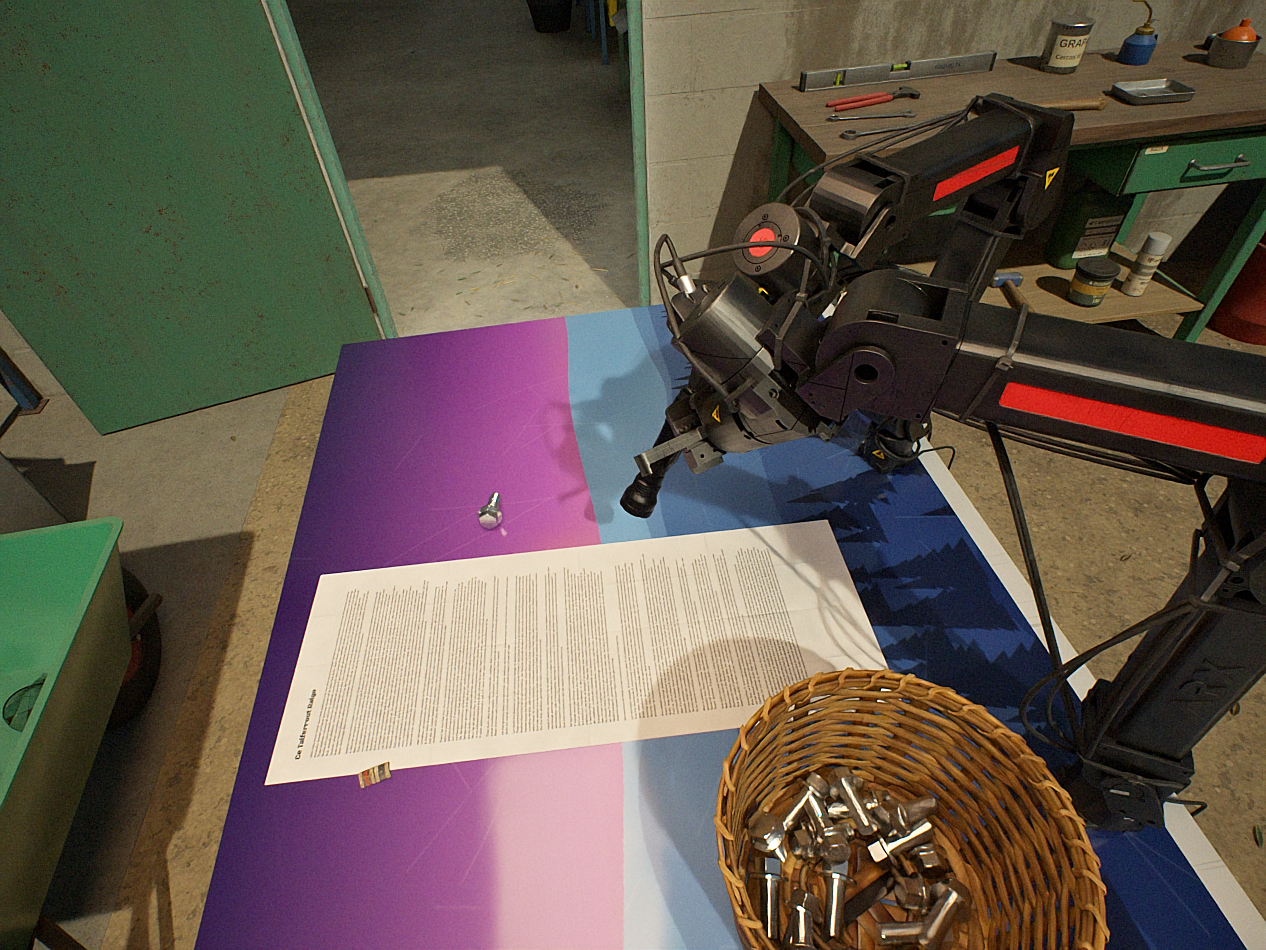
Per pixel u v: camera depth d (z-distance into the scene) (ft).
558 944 1.864
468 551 2.850
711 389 1.736
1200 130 5.798
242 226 6.837
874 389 1.282
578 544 2.848
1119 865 1.933
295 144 6.565
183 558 6.347
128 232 6.489
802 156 6.872
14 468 5.873
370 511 3.037
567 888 1.958
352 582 2.763
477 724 2.315
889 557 2.726
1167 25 7.104
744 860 1.962
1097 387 1.143
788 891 1.910
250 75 6.092
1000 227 2.351
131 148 6.091
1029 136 2.137
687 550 2.798
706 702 2.332
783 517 2.899
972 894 1.888
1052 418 1.212
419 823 2.101
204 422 7.753
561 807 2.114
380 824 2.104
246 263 7.071
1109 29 7.049
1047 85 6.387
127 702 4.995
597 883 1.963
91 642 3.645
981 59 6.661
